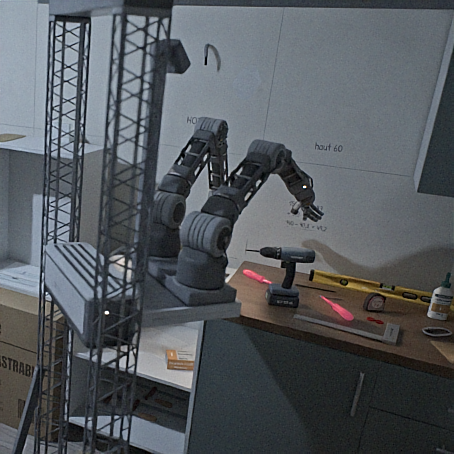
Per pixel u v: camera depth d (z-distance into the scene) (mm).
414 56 2154
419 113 2194
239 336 2124
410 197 2283
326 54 2293
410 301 2302
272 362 2089
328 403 2028
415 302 2294
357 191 2370
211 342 2186
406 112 2214
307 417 2079
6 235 3126
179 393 2901
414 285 2360
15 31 2944
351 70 2266
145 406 2758
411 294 2374
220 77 2514
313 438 2090
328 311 2172
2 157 2945
